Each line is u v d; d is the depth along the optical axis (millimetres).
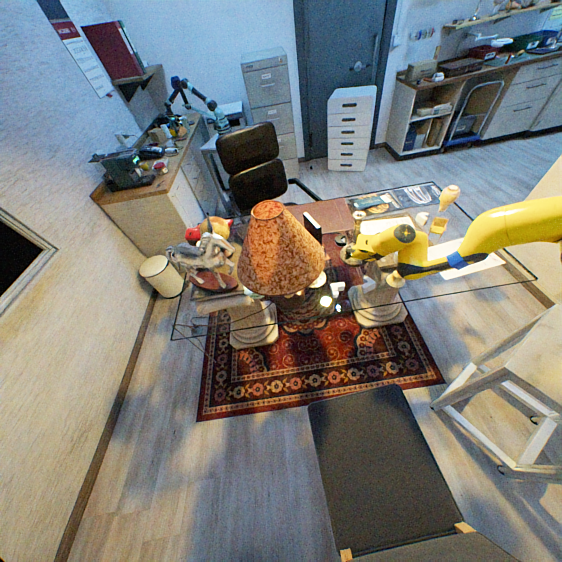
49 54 1602
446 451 1248
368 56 2774
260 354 1722
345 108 2690
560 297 1585
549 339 828
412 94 2680
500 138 3208
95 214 1691
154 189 1708
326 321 1824
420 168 3073
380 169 3189
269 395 1533
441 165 3051
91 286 1554
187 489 1287
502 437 1260
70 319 1381
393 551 677
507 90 2731
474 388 980
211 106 2114
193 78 2738
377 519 798
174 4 2333
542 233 548
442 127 3026
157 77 2701
